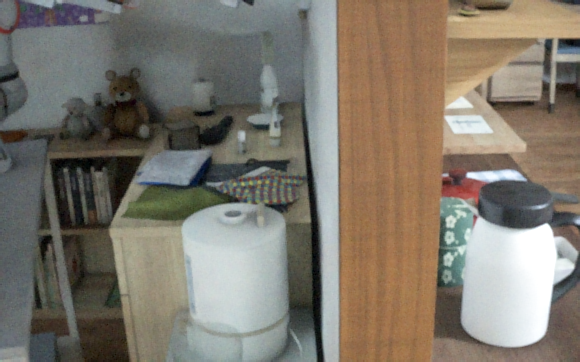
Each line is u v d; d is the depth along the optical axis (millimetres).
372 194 802
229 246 1305
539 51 5054
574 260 1189
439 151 785
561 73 5633
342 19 732
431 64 750
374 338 869
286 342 1458
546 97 5484
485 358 973
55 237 2113
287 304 1439
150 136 2598
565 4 5012
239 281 1330
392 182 797
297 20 2630
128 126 2573
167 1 2595
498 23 797
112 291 2798
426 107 767
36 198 1620
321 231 1430
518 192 970
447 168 1645
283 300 1410
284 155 1939
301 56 2679
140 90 2712
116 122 2572
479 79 906
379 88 759
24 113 2733
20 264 1323
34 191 1660
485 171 1621
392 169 791
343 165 789
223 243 1312
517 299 963
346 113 768
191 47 2658
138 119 2583
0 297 1210
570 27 800
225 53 2669
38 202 1600
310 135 1956
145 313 1625
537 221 937
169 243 1563
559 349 982
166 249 1568
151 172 1783
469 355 981
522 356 972
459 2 929
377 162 788
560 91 5644
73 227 2594
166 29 2632
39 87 2698
